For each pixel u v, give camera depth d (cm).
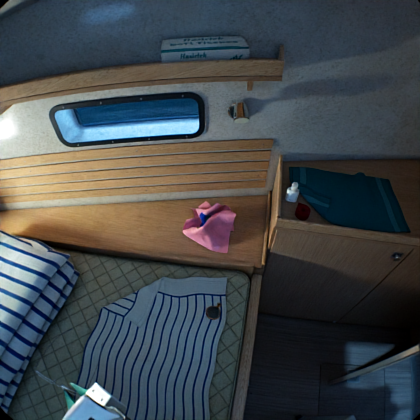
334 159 115.6
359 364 139.9
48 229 117.9
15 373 68.5
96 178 114.5
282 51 73.0
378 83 87.9
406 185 105.2
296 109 96.1
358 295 121.7
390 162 114.7
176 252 110.3
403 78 85.8
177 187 122.1
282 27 73.7
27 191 116.8
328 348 147.5
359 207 97.1
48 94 69.5
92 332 87.4
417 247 86.3
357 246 93.6
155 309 93.5
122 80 69.3
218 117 97.3
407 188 104.1
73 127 102.9
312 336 152.8
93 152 103.9
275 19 71.8
